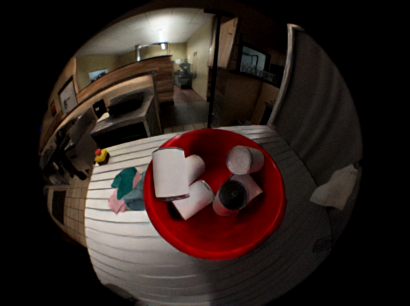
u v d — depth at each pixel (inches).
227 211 8.90
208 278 5.54
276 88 37.58
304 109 14.81
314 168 14.53
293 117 18.89
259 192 10.04
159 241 8.69
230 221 10.92
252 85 46.57
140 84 32.72
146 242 8.24
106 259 3.81
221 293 3.36
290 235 7.97
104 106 30.44
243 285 3.95
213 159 17.29
